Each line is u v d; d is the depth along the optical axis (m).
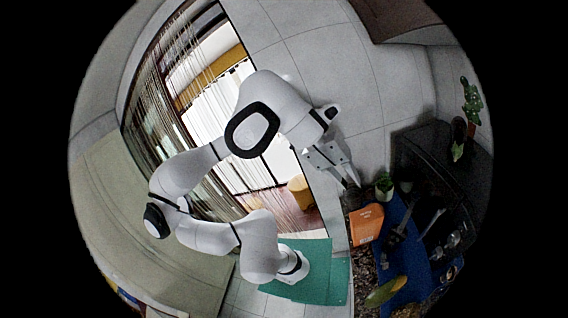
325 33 0.258
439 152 0.170
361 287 0.200
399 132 0.371
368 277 0.217
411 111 0.314
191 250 0.816
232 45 1.223
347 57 0.288
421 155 0.214
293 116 0.218
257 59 0.335
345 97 0.359
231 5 0.210
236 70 1.373
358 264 0.275
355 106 0.367
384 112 0.351
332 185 0.551
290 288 0.381
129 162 0.538
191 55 0.932
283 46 0.304
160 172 0.222
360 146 0.436
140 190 0.591
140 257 0.341
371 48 0.247
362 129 0.402
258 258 0.248
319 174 0.529
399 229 0.203
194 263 0.765
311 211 1.597
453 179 0.099
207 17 0.304
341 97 0.362
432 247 0.116
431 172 0.172
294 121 0.220
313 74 0.340
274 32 0.279
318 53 0.301
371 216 0.262
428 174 0.185
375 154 0.440
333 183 0.544
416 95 0.274
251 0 0.201
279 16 0.242
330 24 0.235
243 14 0.239
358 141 0.428
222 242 0.290
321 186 0.562
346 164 0.261
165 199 0.232
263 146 0.224
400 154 0.326
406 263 0.170
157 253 0.505
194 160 0.277
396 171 0.377
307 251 0.529
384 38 0.168
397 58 0.231
